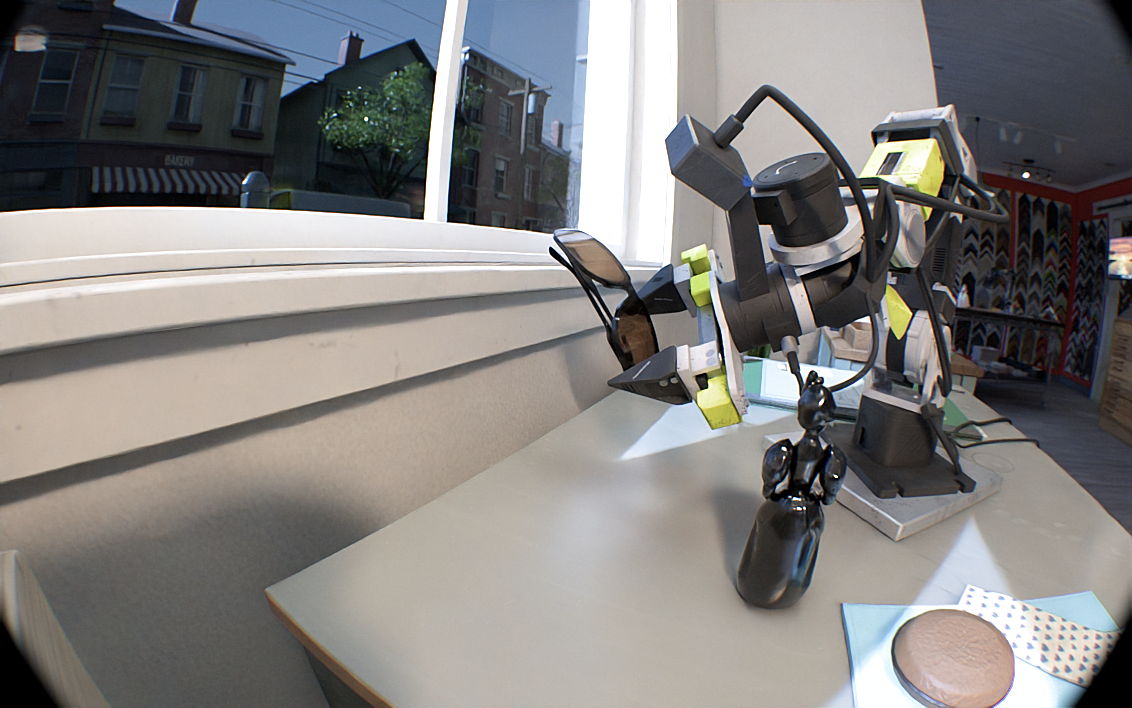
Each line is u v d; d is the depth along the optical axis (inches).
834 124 51.45
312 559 11.70
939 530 10.83
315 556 11.81
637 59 38.87
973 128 119.92
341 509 12.80
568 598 9.54
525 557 11.09
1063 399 113.87
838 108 50.74
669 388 12.00
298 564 11.20
